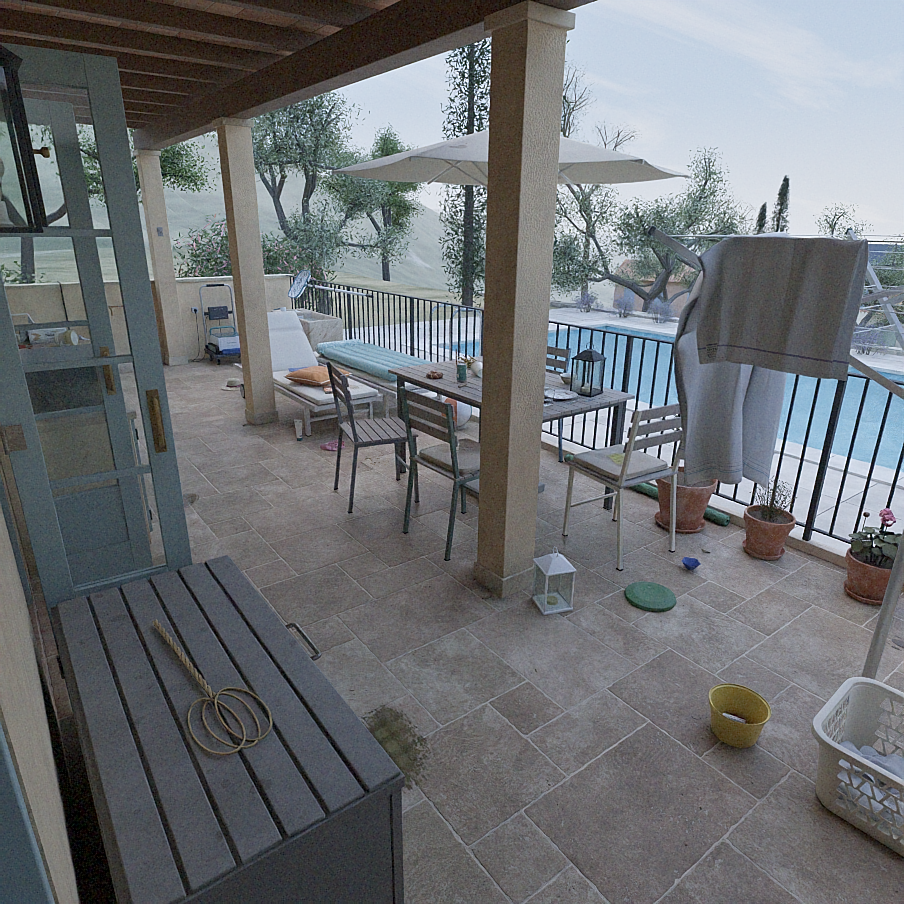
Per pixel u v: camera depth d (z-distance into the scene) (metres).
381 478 4.354
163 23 3.156
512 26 2.242
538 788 1.975
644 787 1.983
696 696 2.369
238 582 2.051
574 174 4.101
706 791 1.971
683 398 2.336
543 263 2.545
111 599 1.952
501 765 2.057
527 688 2.400
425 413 3.228
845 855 1.775
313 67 3.478
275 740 1.428
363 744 1.420
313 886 1.291
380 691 2.376
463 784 1.986
